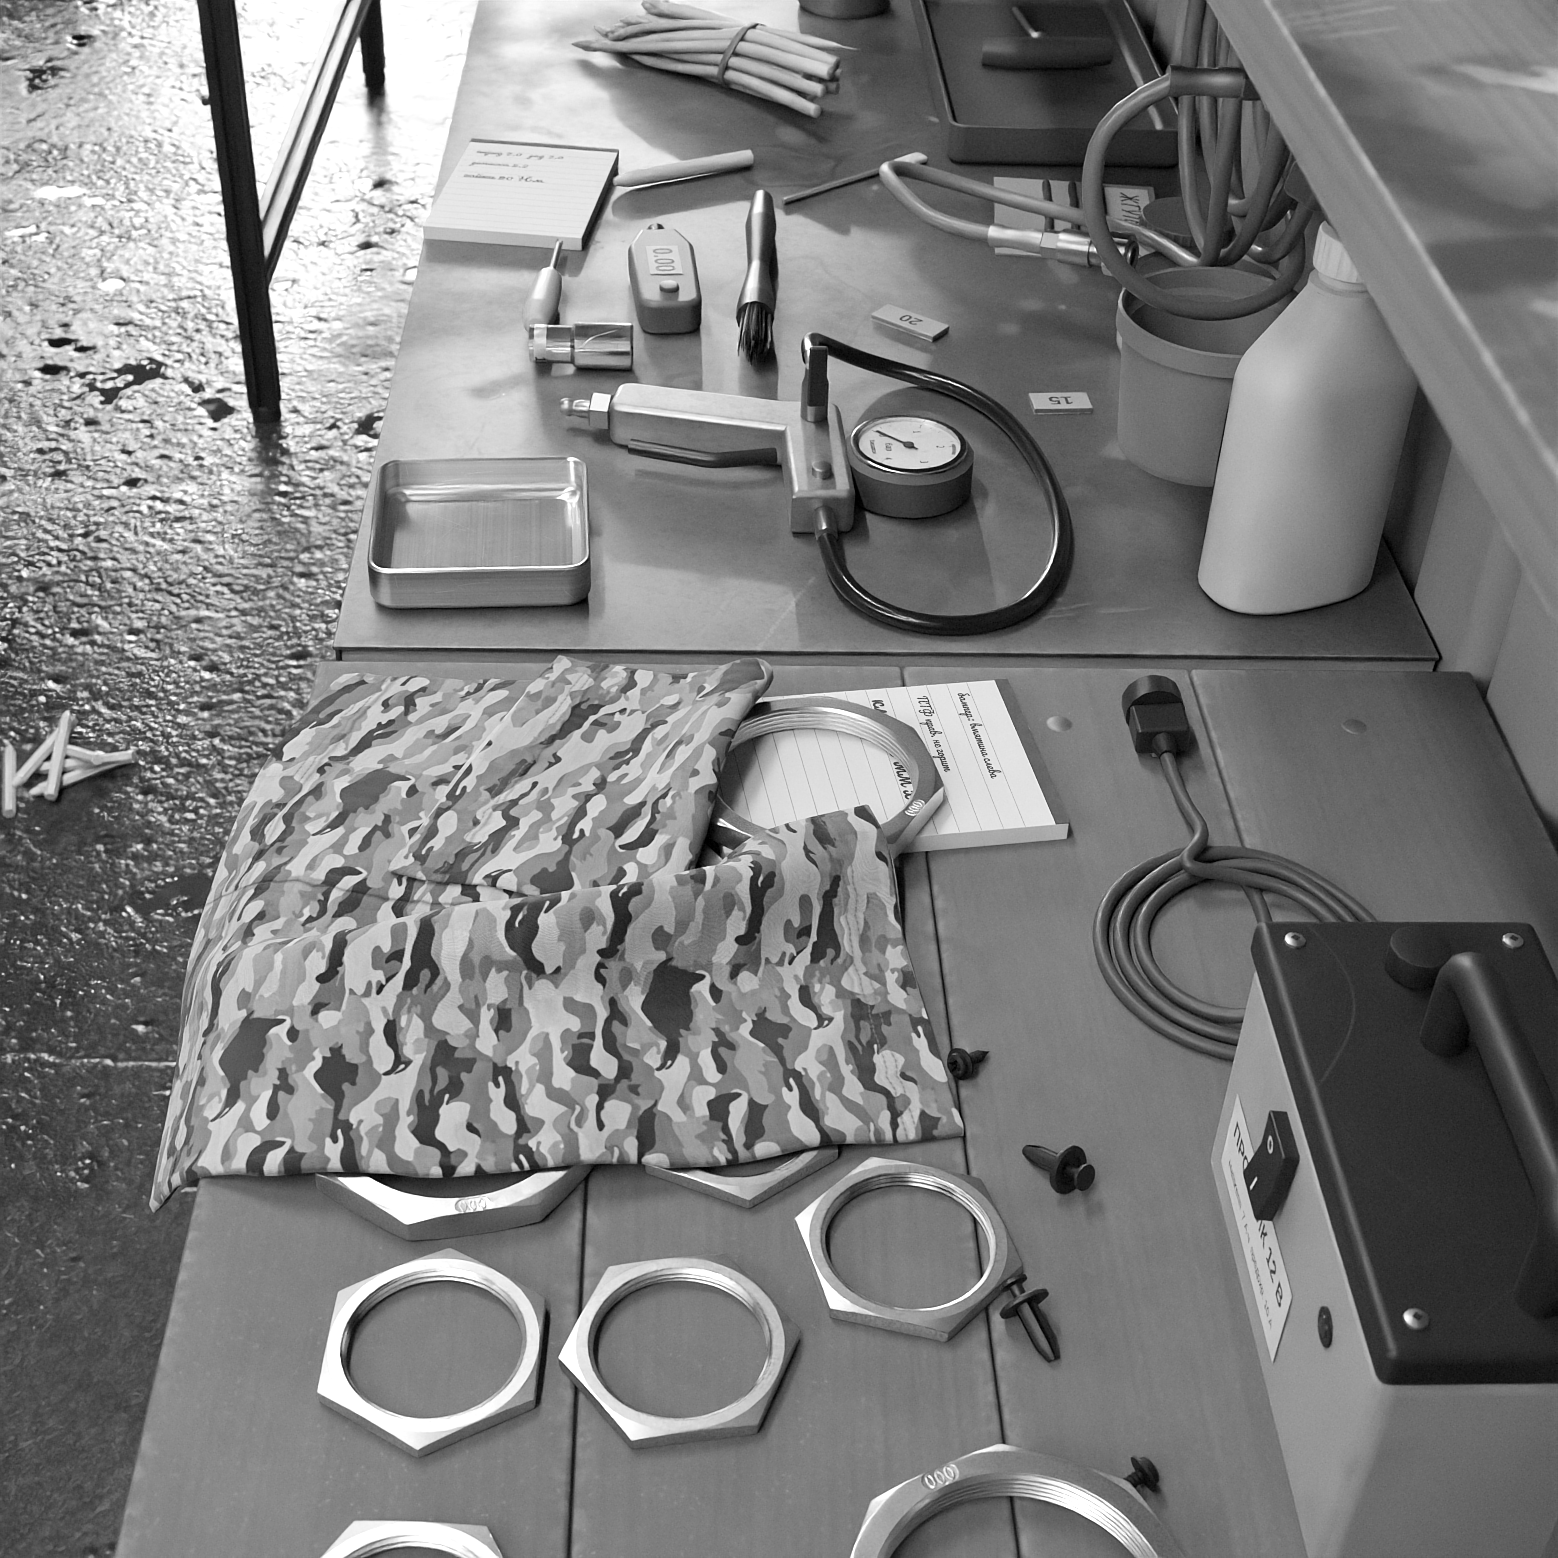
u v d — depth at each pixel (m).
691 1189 0.765
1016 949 0.869
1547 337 0.380
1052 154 1.535
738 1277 0.727
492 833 0.886
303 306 3.212
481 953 0.803
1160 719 0.960
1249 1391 0.706
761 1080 0.792
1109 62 1.687
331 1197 0.753
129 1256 1.826
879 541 1.143
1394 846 0.928
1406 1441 0.600
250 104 3.818
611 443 1.214
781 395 1.264
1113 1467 0.681
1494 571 1.021
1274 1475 0.681
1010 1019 0.837
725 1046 0.805
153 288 3.243
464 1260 0.729
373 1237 0.743
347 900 0.866
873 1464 0.679
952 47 1.716
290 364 3.070
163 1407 0.687
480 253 1.400
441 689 0.984
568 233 1.407
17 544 2.682
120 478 2.813
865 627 1.079
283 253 3.353
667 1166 0.760
